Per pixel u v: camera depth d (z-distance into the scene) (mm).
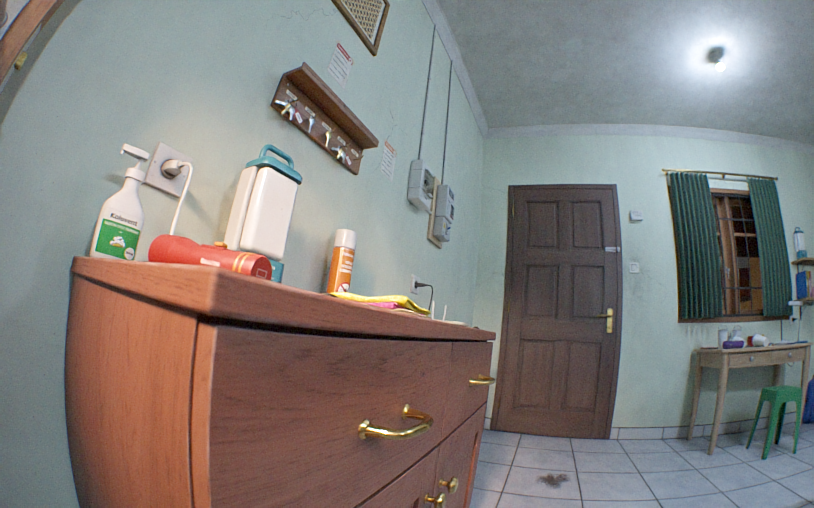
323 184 953
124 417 180
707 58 1441
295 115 775
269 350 185
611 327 2272
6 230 223
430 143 1769
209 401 142
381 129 1263
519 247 2735
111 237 336
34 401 242
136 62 395
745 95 1546
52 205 300
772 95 1359
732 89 1572
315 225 927
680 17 1248
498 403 2483
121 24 339
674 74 1737
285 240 616
